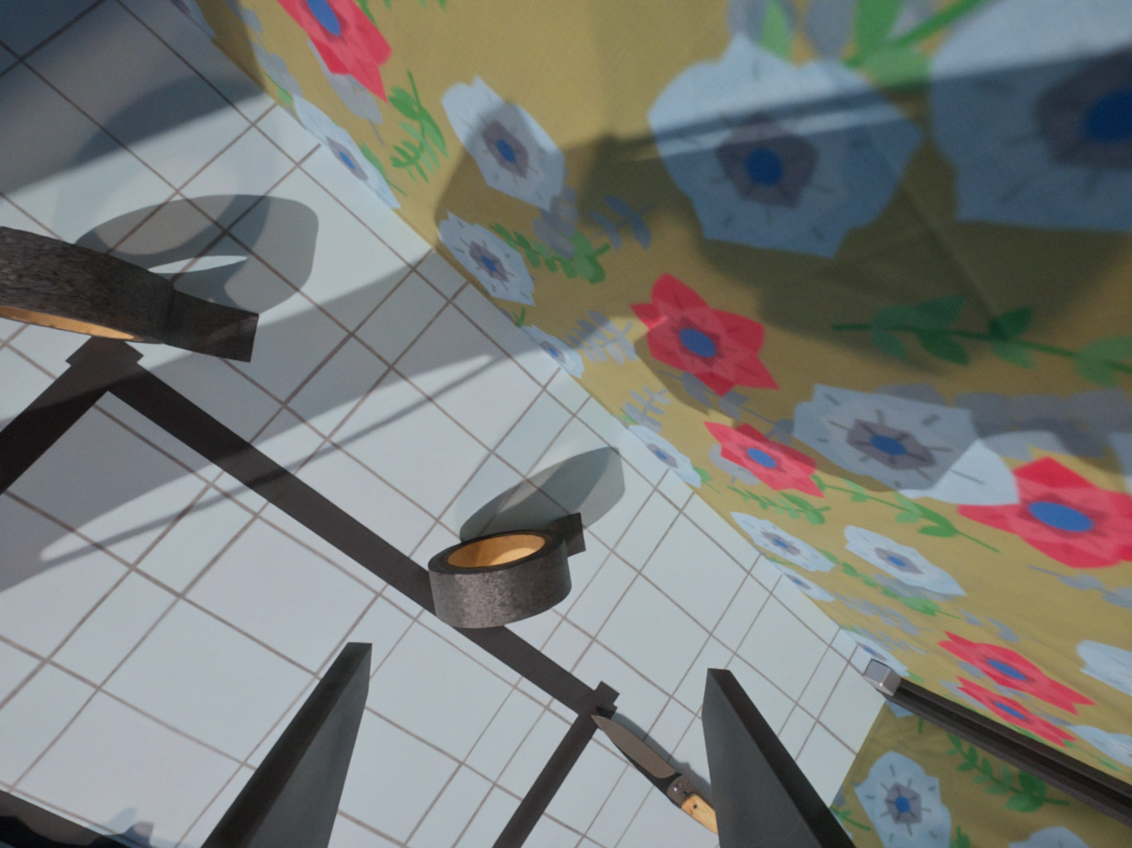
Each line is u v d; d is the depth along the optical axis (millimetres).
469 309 324
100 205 259
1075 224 96
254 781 62
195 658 274
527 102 161
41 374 251
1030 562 191
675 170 146
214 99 275
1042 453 145
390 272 307
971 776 379
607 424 358
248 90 281
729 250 158
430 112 199
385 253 306
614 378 301
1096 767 321
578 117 153
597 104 144
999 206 102
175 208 270
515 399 335
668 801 378
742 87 115
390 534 309
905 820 391
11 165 247
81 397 256
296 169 289
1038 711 306
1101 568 169
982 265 113
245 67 273
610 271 210
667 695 377
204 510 275
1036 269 107
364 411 303
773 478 274
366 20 178
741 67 111
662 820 377
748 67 110
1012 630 243
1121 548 156
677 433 309
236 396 280
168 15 268
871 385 167
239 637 282
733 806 84
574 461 350
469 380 324
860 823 410
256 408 283
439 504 319
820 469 234
